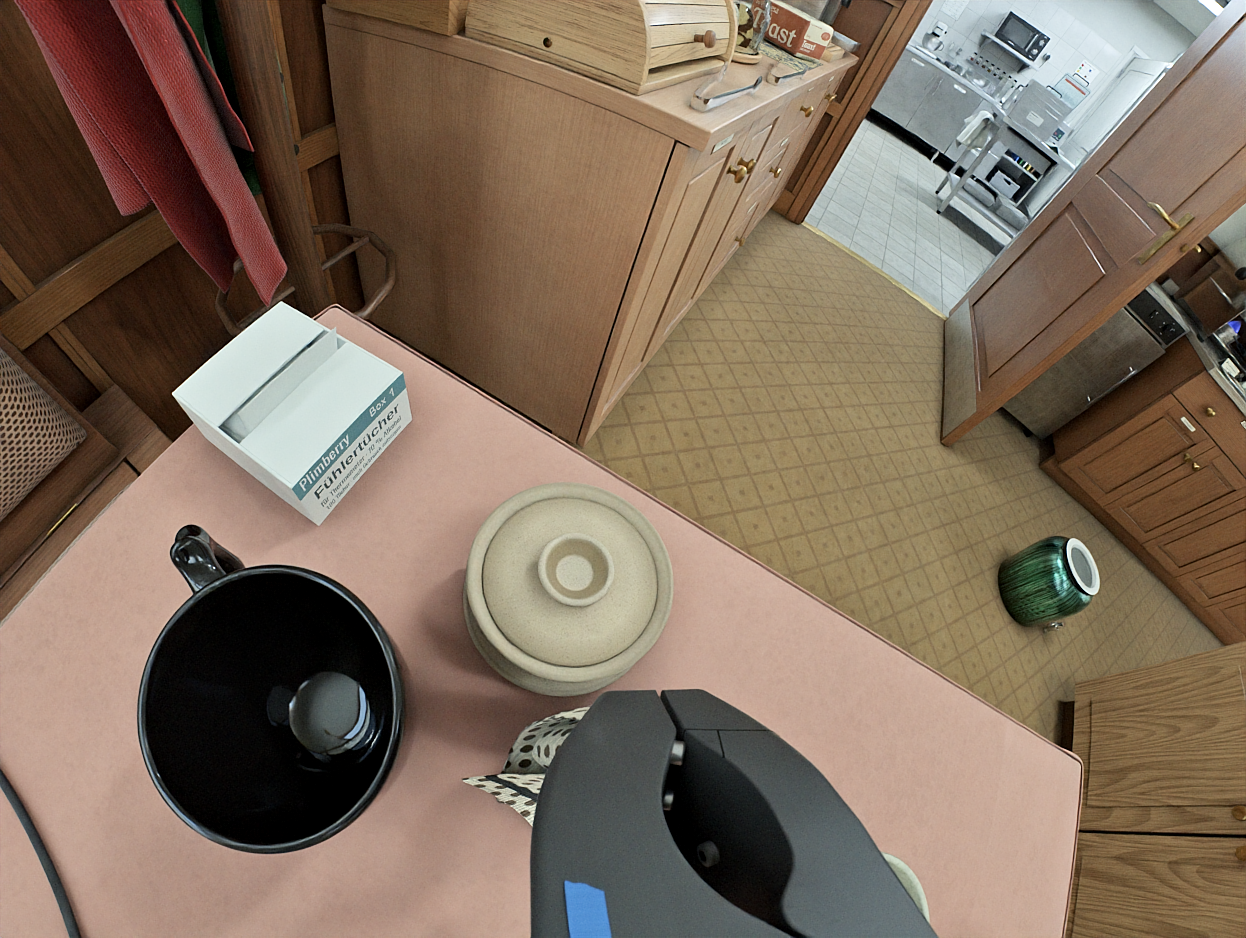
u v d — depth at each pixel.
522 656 0.215
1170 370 1.252
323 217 0.830
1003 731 0.315
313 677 0.204
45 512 0.443
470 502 0.301
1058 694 1.264
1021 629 1.348
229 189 0.367
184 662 0.136
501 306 0.883
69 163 0.365
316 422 0.244
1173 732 0.805
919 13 1.253
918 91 3.637
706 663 0.290
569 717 0.169
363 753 0.195
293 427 0.239
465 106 0.583
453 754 0.230
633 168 0.566
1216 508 1.347
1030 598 1.272
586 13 0.431
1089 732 1.045
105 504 0.494
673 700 0.127
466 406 0.333
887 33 1.365
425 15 0.478
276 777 0.164
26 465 0.374
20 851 0.132
